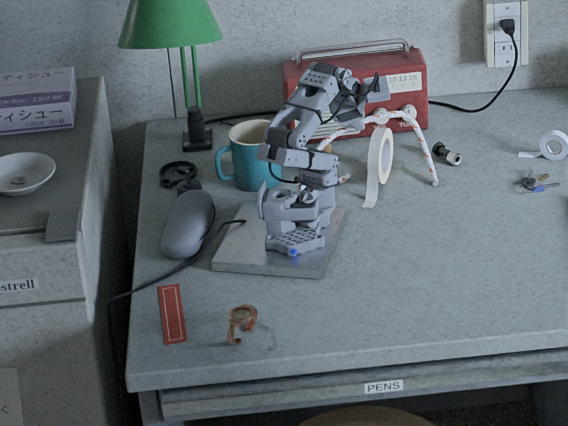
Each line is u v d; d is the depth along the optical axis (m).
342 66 2.682
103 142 2.609
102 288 2.449
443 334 2.252
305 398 2.216
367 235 2.470
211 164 2.657
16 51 2.697
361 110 2.426
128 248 2.911
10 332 2.296
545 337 2.261
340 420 2.513
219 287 2.354
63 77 2.570
